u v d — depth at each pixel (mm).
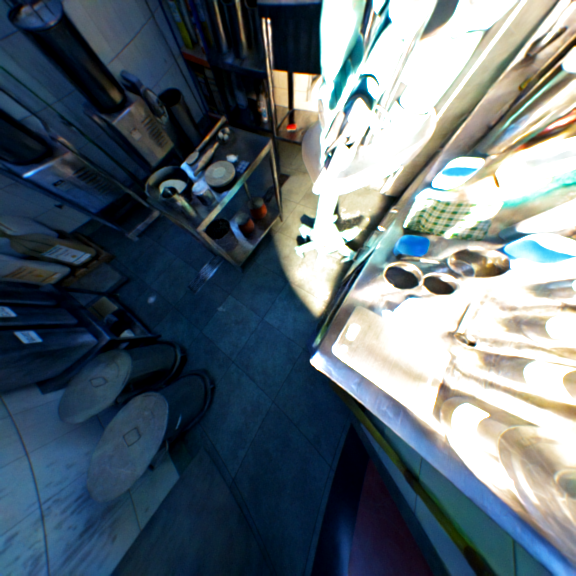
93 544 898
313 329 1381
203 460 1186
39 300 1398
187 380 1200
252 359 1391
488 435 383
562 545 336
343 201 1808
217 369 1420
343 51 450
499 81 798
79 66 1604
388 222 830
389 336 520
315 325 1390
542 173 609
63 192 1707
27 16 1528
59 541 877
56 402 1184
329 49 437
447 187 671
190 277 1846
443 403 463
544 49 797
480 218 614
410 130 626
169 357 1346
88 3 1931
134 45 2134
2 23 1743
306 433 1156
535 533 412
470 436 401
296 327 1415
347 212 1746
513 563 510
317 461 1107
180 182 1043
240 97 2383
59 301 1457
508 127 611
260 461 1161
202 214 988
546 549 408
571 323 450
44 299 1427
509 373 460
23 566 831
